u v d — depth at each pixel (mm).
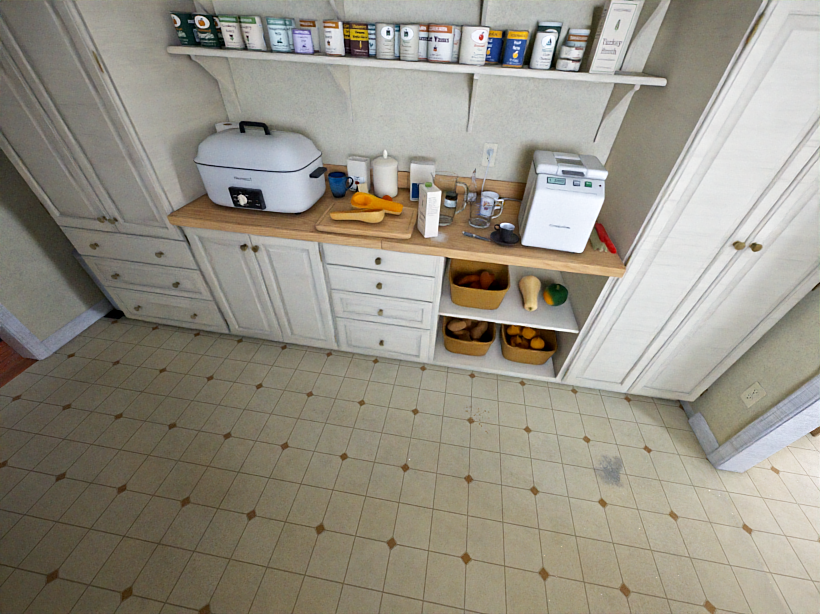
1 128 1343
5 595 1149
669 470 1587
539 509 1432
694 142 1012
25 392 1762
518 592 1215
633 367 1665
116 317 2146
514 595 1208
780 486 1552
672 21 1195
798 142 976
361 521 1368
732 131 976
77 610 1128
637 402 1880
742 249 1197
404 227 1421
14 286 1768
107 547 1265
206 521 1344
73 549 1256
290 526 1344
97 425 1638
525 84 1461
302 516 1373
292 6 1412
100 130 1282
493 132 1604
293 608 1155
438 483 1496
